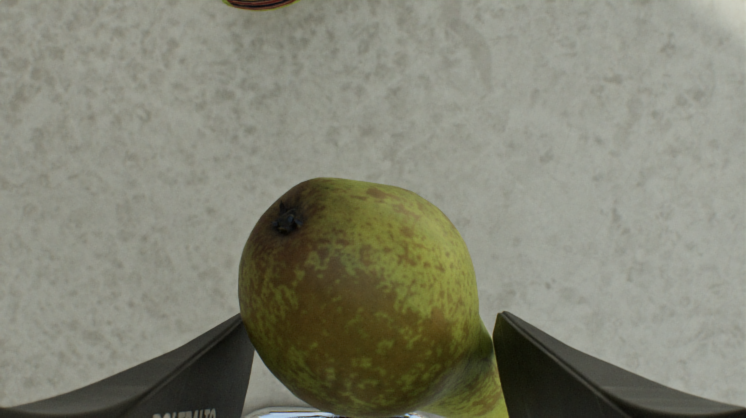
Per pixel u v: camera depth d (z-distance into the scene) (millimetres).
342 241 115
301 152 248
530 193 251
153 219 251
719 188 251
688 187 251
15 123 247
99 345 258
